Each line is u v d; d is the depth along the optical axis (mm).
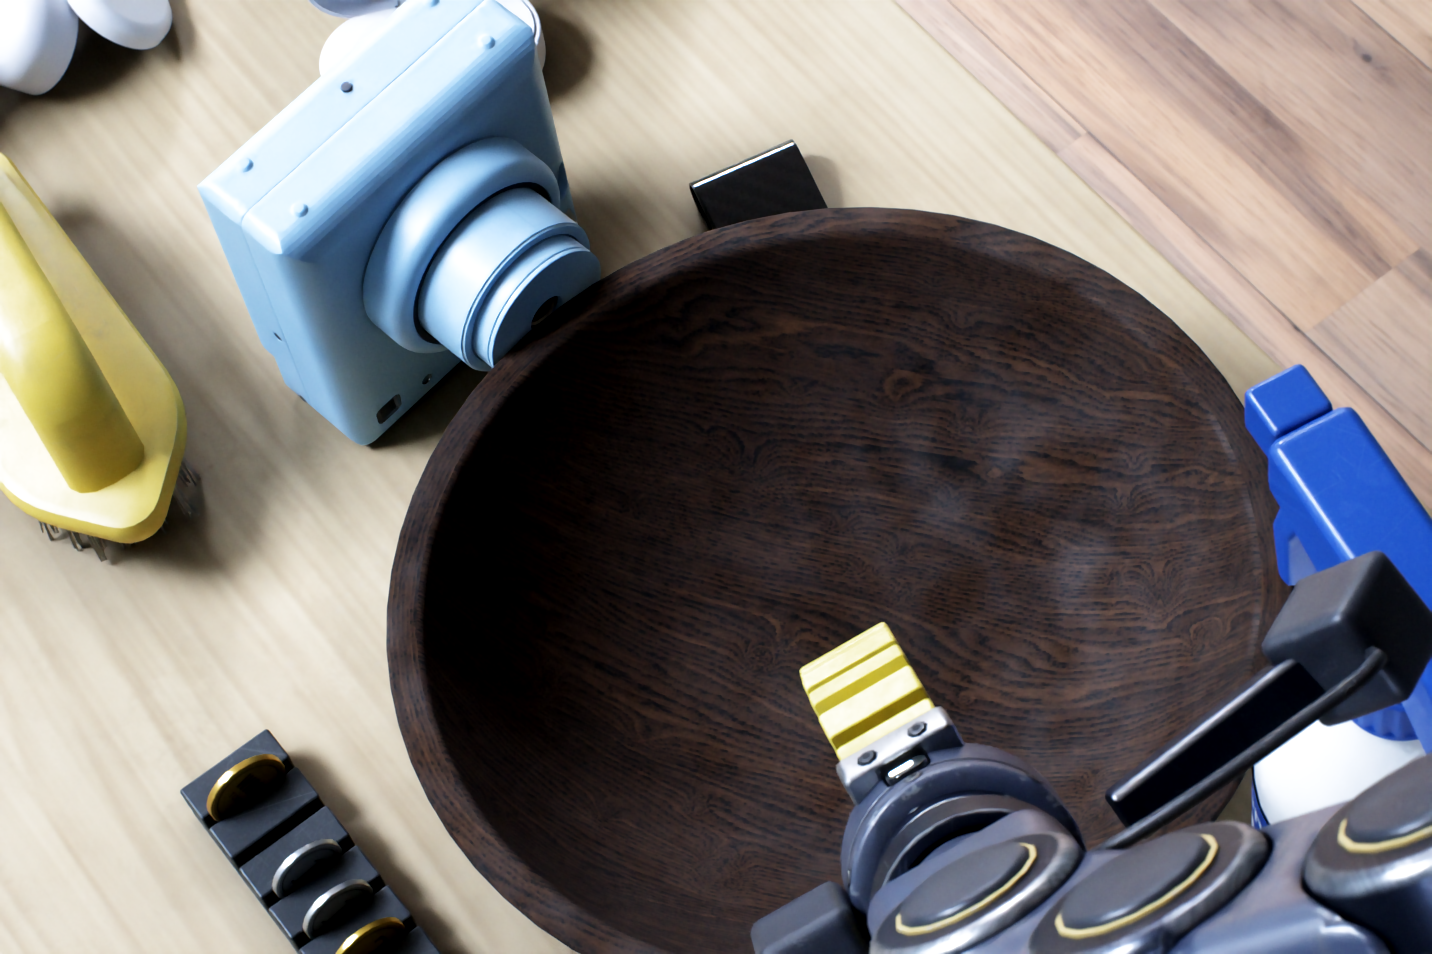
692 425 1031
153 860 1023
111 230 1142
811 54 1138
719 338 1027
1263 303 2124
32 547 1084
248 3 1182
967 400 1023
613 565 1020
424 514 985
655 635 1017
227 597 1065
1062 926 564
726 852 975
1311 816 560
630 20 1155
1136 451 993
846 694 749
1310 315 2115
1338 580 684
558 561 1012
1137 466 993
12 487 1054
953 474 1025
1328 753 815
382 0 1152
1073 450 1007
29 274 1035
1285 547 817
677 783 991
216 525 1079
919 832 675
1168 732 951
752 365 1031
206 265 1129
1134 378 989
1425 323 2101
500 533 1002
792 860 974
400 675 960
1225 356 1058
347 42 1140
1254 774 848
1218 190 2170
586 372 1016
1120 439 997
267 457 1089
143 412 1060
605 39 1153
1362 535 762
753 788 992
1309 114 2189
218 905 1013
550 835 955
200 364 1110
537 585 1007
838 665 766
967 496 1023
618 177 1124
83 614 1069
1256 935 531
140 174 1152
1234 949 533
